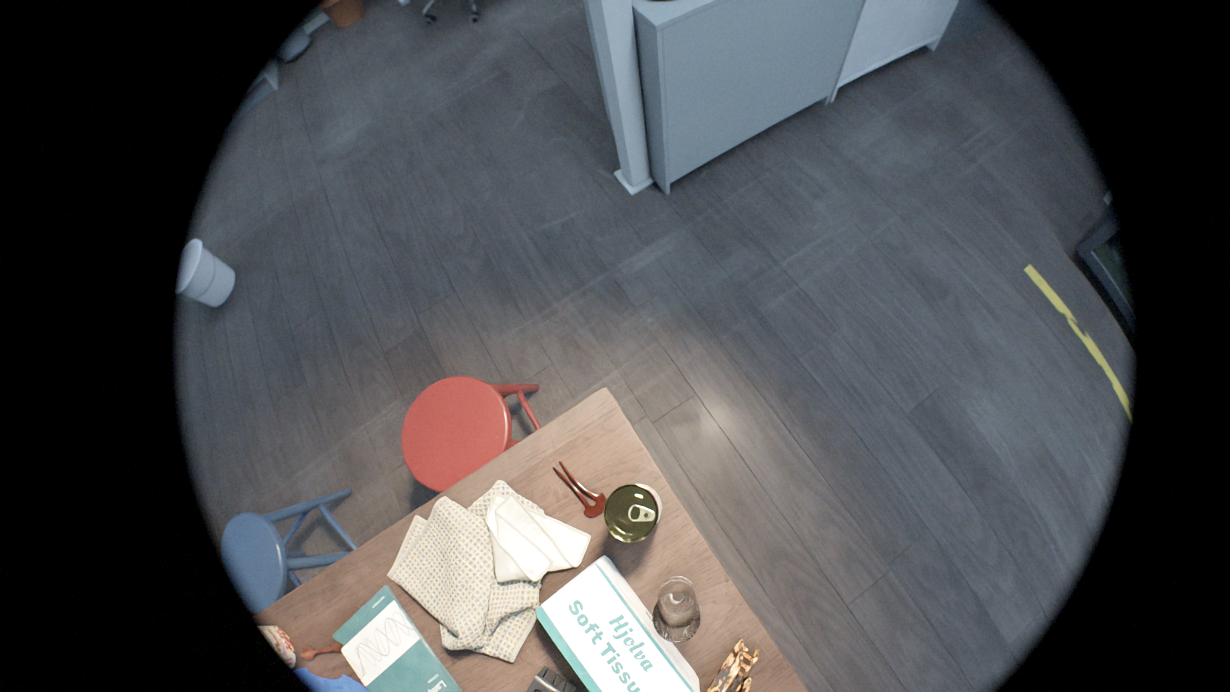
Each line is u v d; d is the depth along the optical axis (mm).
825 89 1709
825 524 1302
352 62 2194
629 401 1465
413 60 2128
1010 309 1473
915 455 1345
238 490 1449
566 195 1749
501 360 1543
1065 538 1209
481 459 990
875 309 1509
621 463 683
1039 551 1210
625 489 576
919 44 1801
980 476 1306
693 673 570
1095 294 1465
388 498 1412
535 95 1949
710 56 1222
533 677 591
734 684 538
